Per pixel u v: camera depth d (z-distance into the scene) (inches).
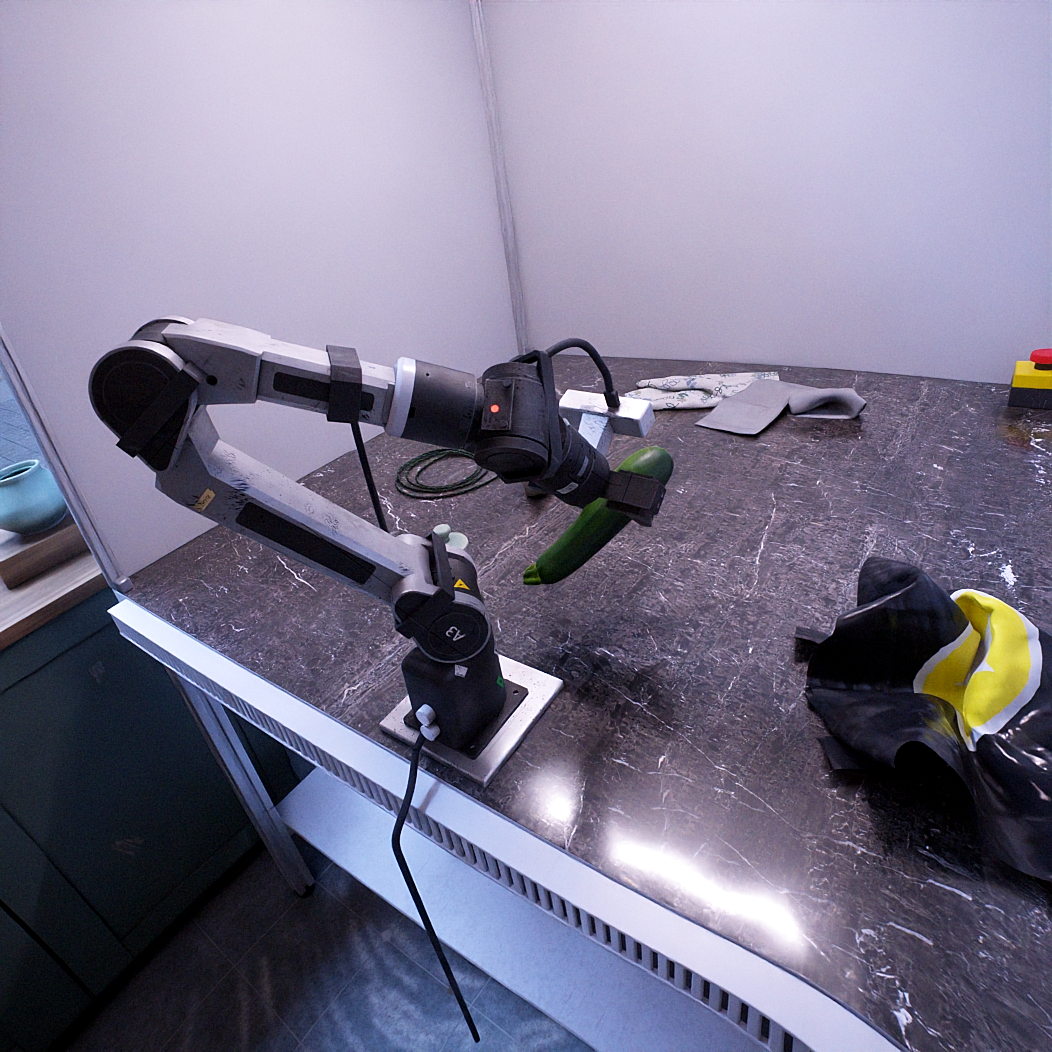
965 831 17.70
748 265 48.68
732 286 50.15
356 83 43.49
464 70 51.31
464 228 55.02
